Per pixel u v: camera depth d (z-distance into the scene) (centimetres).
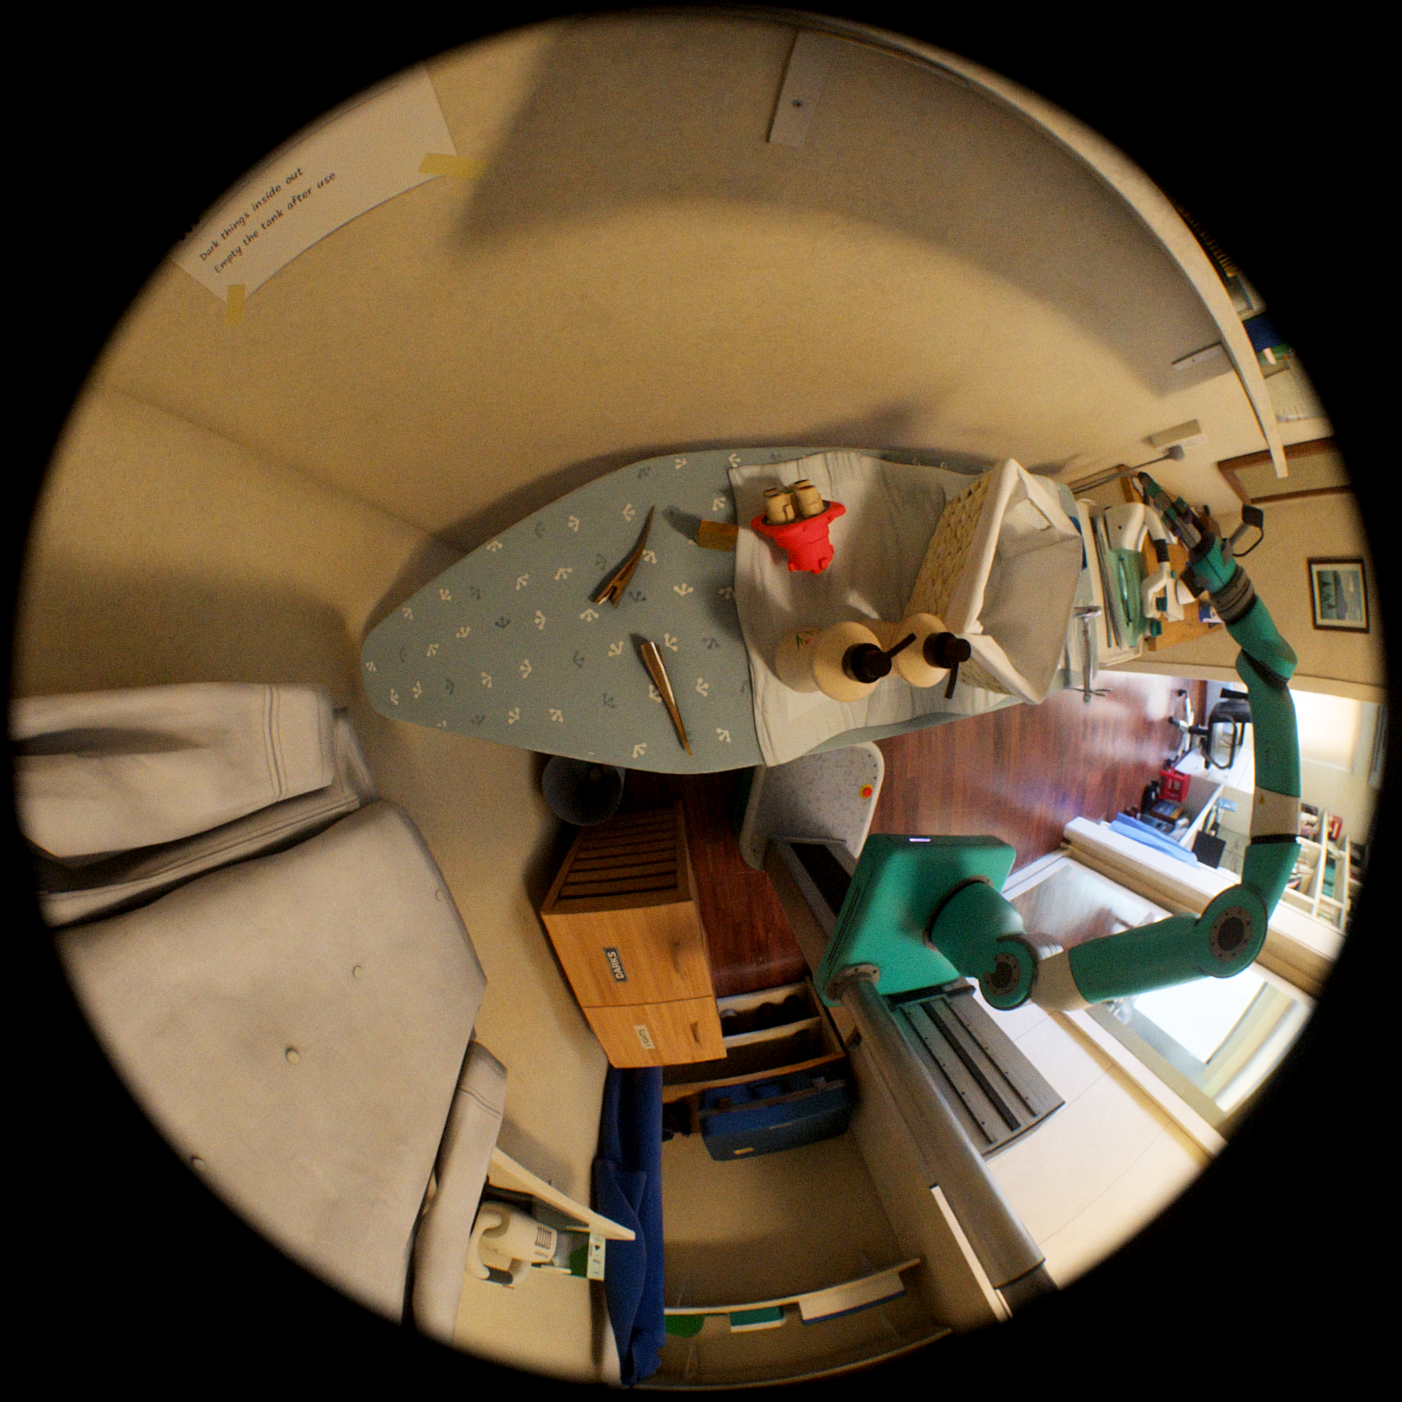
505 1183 18.9
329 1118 6.6
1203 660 64.5
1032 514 43.3
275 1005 8.9
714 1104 87.2
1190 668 71.6
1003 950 32.5
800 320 27.4
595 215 12.8
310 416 20.5
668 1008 76.4
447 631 39.8
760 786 110.2
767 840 111.5
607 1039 76.8
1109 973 17.5
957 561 33.8
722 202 12.8
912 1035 38.6
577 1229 23.1
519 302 20.1
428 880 28.6
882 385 38.7
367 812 24.6
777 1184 68.6
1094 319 12.9
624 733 42.5
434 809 57.4
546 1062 62.1
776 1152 85.0
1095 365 20.0
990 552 28.5
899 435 52.9
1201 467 25.8
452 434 36.5
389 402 25.7
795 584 42.0
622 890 81.2
